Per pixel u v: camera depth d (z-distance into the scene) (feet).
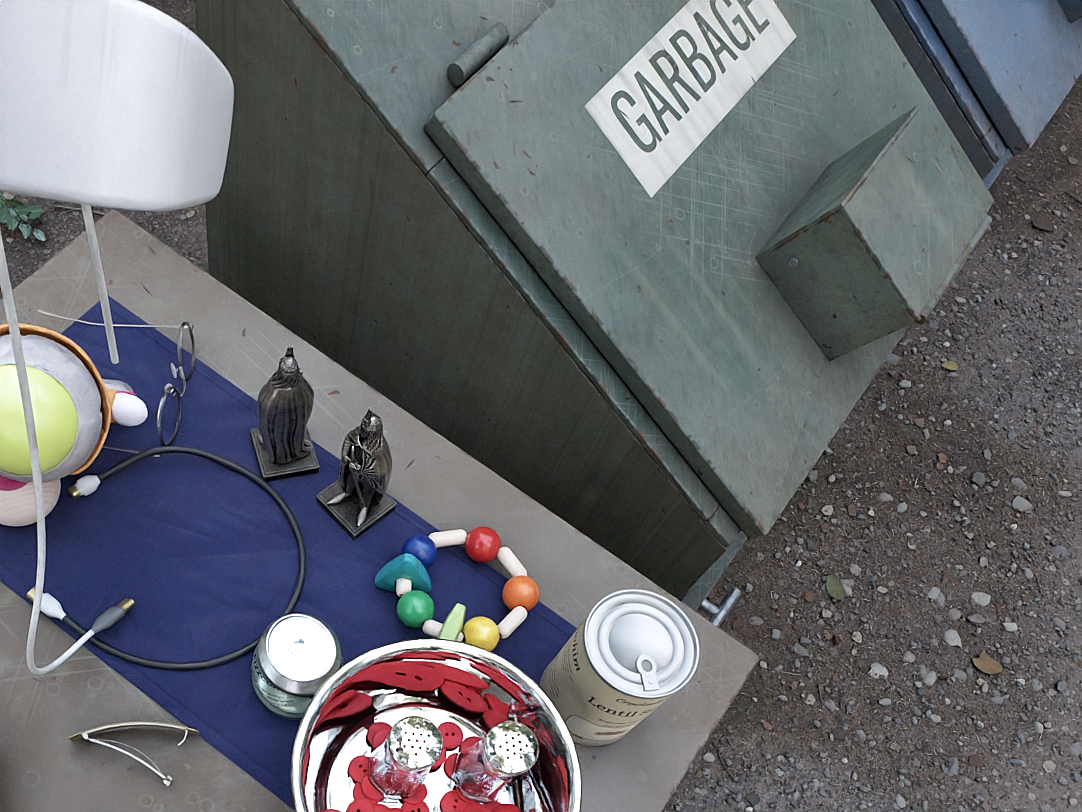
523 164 2.680
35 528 2.608
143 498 2.673
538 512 2.793
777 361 3.050
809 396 3.100
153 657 2.513
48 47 0.843
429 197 2.711
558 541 2.766
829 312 3.023
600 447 3.043
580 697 2.352
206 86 0.931
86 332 2.847
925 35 3.624
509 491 2.808
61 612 2.493
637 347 2.808
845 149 3.262
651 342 2.832
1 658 2.474
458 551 2.716
